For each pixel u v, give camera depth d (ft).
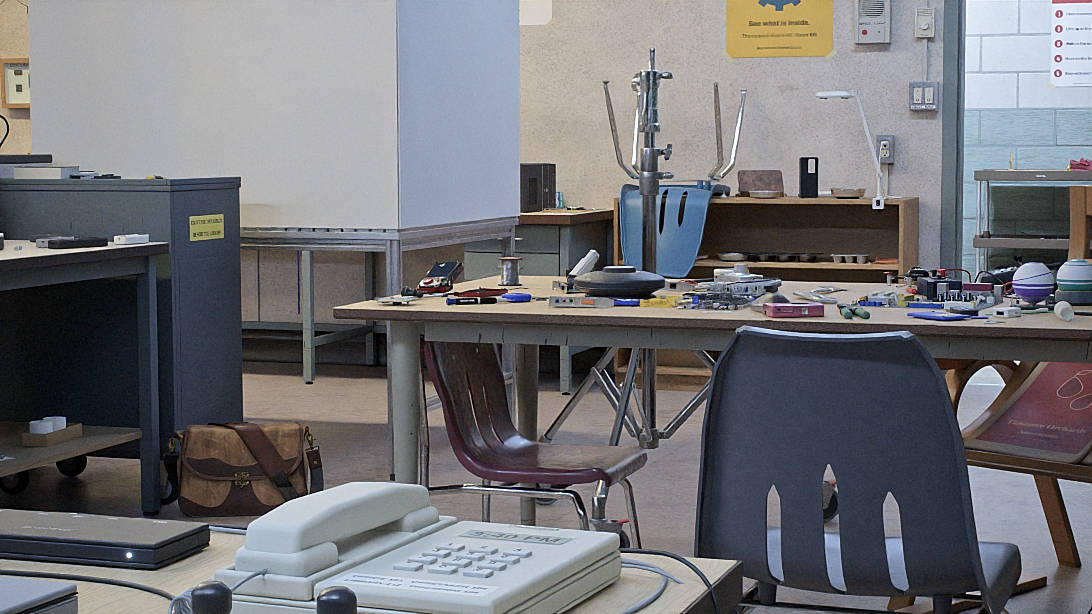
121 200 17.741
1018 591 14.376
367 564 3.933
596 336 11.332
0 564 4.449
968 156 34.313
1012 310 10.894
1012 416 13.844
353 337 29.091
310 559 3.836
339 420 23.402
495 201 21.483
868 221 26.377
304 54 19.120
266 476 17.403
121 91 19.826
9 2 30.630
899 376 7.804
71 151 20.075
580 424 23.015
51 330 18.098
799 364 7.921
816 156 26.618
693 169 27.202
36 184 18.011
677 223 25.550
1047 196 33.920
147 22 19.663
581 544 4.121
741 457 8.179
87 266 16.351
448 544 4.078
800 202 25.264
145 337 17.312
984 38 34.060
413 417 11.859
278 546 3.840
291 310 29.438
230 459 17.352
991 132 34.149
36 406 18.219
